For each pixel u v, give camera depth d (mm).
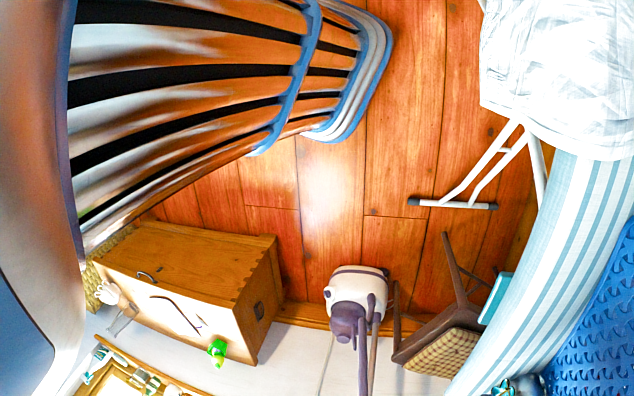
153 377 948
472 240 1107
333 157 1074
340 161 1075
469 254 1140
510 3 160
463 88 859
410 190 1069
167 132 195
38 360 60
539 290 173
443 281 1232
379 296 1088
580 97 109
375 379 1030
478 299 1246
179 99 179
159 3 116
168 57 144
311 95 567
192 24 171
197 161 260
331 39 441
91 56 88
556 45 112
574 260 155
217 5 160
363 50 665
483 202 1023
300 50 349
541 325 189
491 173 715
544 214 163
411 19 795
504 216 1028
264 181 1183
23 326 53
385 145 1012
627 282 118
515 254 1026
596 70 97
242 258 1134
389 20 812
